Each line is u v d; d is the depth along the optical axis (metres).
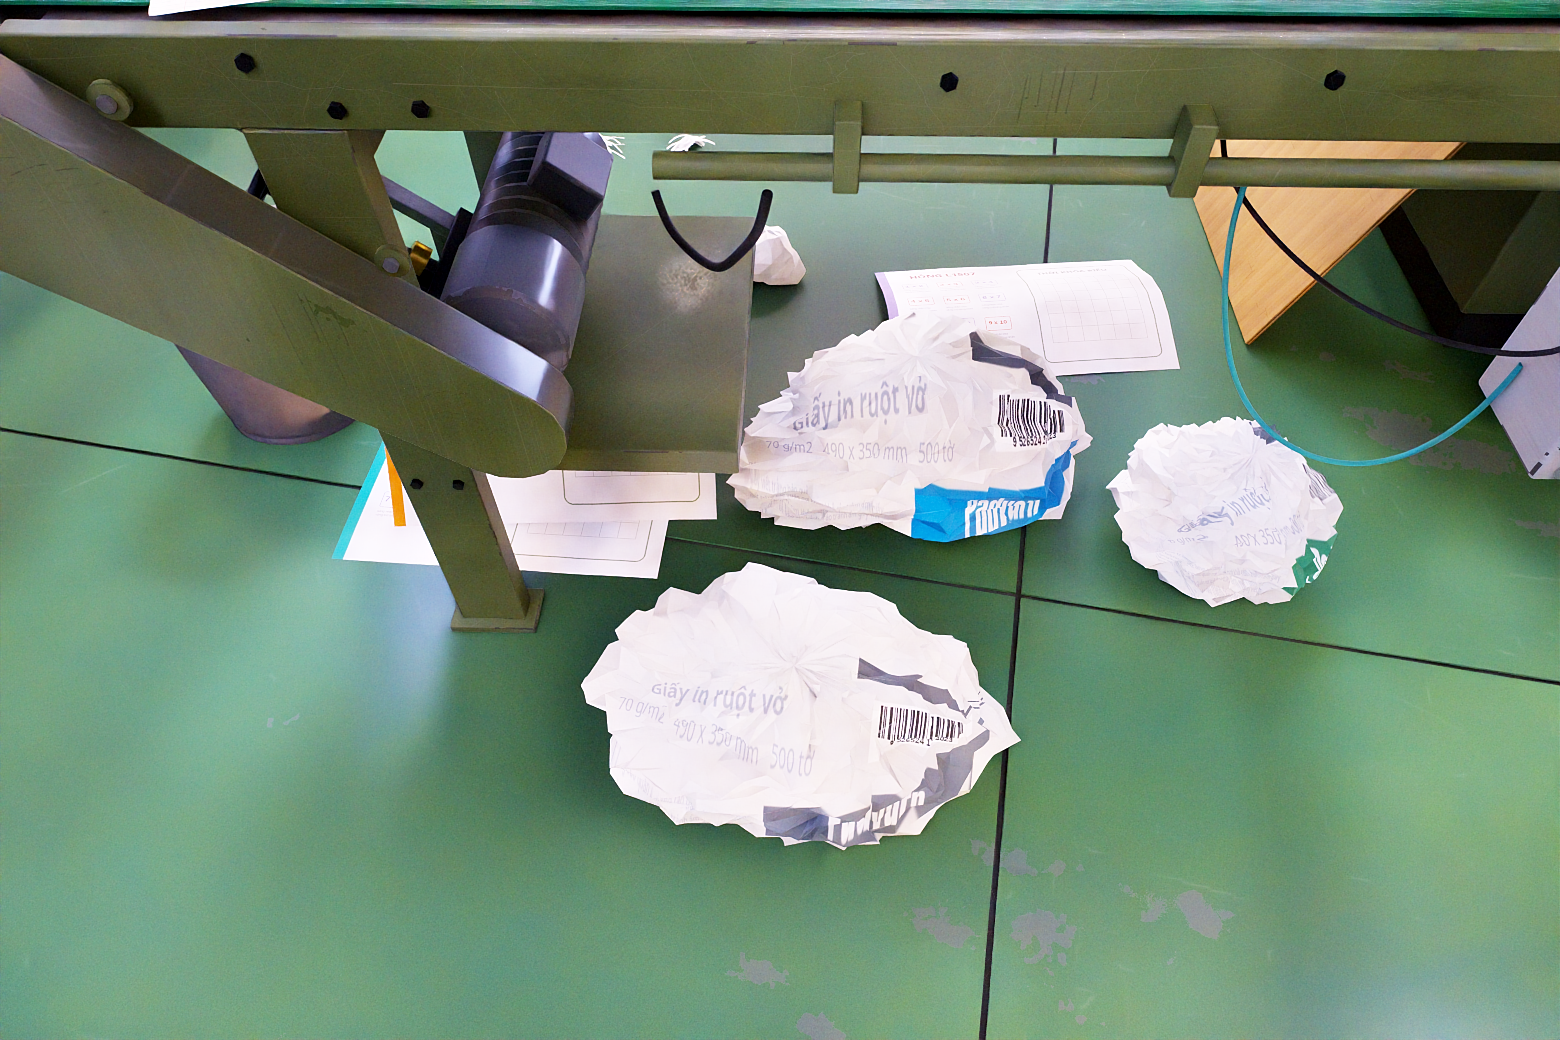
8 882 1.251
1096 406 1.737
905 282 1.909
